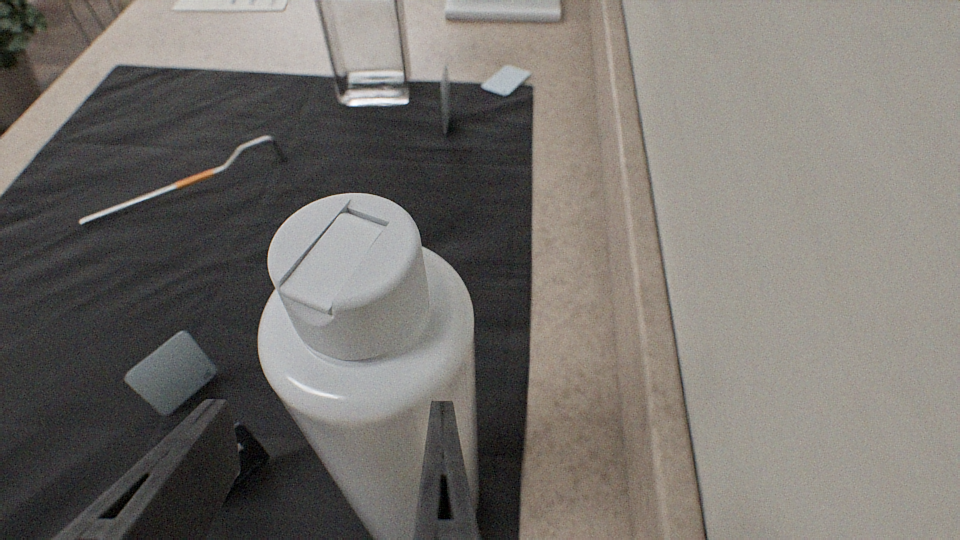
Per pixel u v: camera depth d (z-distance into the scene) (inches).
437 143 15.38
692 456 8.01
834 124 5.01
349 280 4.01
